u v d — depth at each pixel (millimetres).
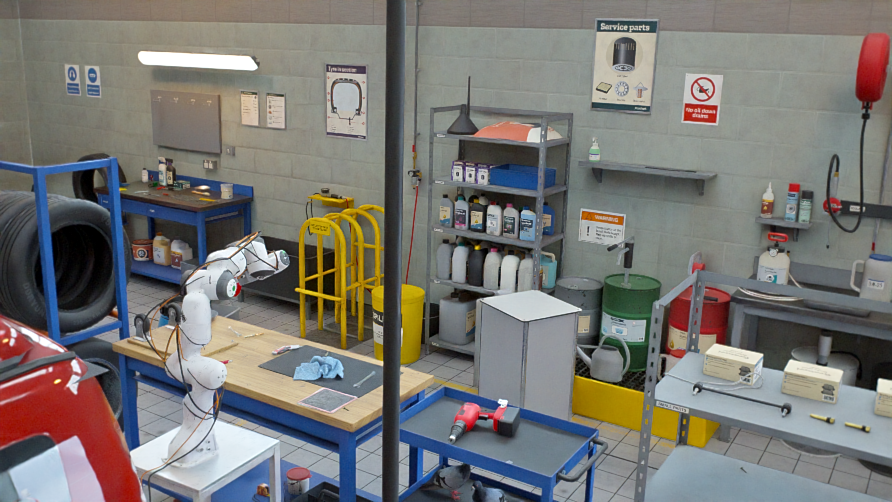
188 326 3062
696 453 3125
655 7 5437
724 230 5482
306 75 7129
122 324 4475
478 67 6224
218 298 3124
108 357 4559
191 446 3113
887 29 4753
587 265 6064
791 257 5287
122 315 4462
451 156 6506
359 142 6964
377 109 6801
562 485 4602
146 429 5110
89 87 8739
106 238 4424
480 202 6200
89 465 1432
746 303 4891
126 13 8208
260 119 7517
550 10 5831
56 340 4144
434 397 3604
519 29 5986
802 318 4767
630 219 5818
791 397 2722
